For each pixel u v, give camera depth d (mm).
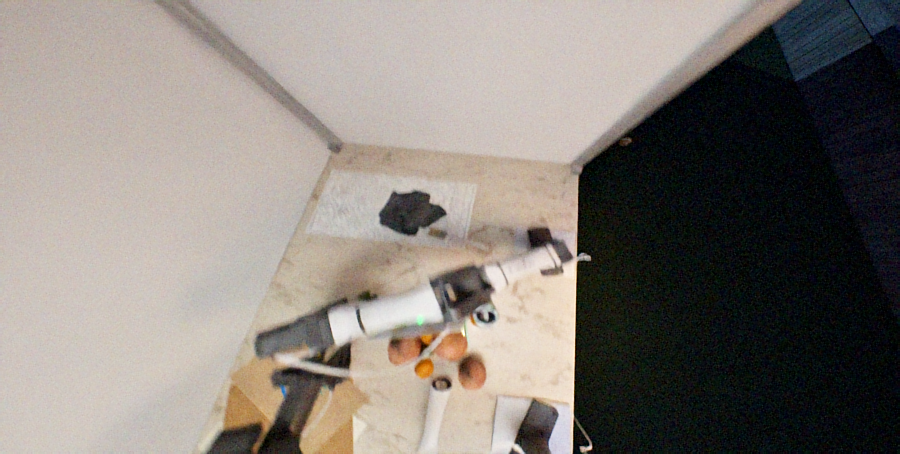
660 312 1336
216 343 455
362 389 481
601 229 1459
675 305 1349
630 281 1348
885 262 1389
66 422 288
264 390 478
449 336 384
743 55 2086
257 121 454
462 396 477
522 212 620
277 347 278
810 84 1873
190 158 361
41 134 238
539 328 522
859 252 1458
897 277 1340
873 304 1351
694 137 1769
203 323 424
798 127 1802
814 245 1474
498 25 298
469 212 616
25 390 256
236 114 414
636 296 1366
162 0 297
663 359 1253
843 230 1509
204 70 358
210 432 457
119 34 274
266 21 328
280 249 567
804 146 1740
